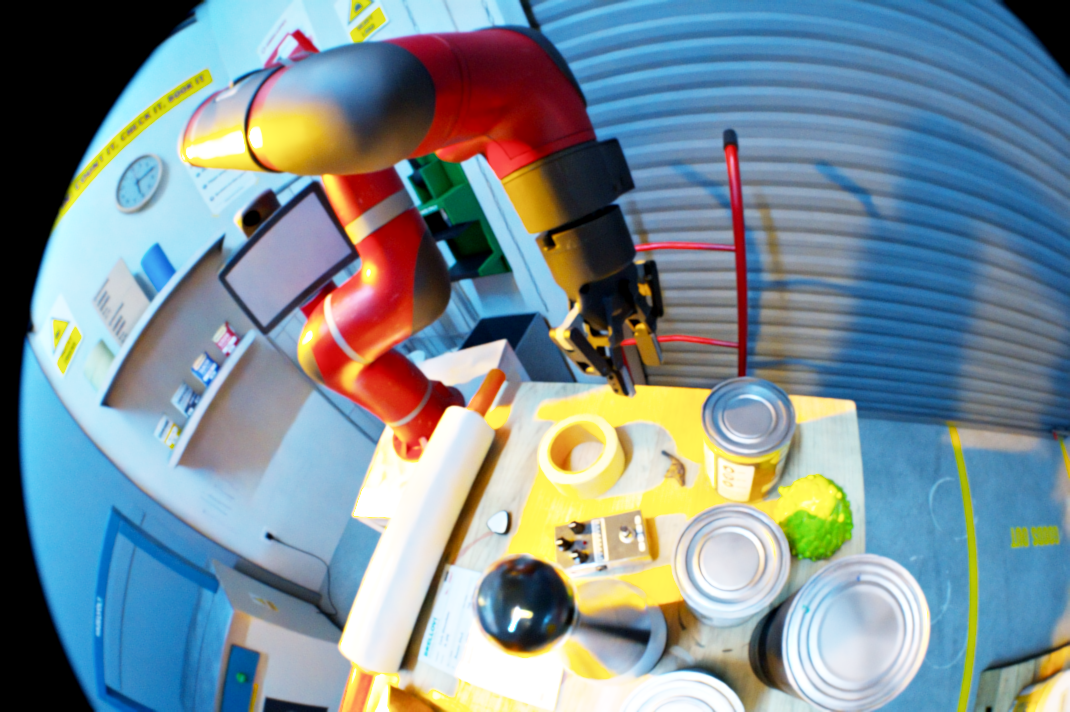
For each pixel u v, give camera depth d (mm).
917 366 1022
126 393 516
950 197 533
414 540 427
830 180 694
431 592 457
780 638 178
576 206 227
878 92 428
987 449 1002
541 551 457
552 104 177
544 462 480
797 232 869
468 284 1500
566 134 194
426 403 693
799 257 924
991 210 468
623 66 612
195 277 787
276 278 402
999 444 981
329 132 100
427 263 445
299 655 880
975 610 707
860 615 159
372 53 79
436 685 371
